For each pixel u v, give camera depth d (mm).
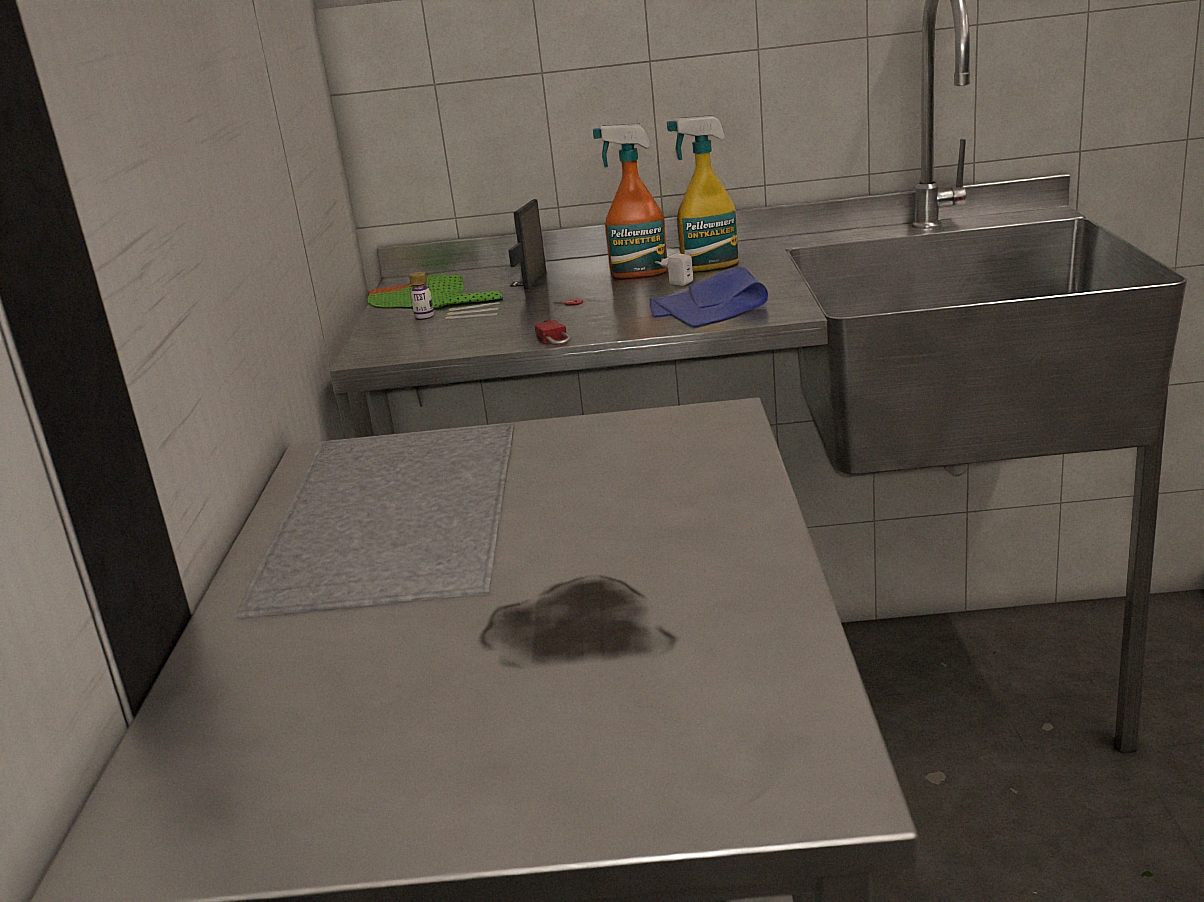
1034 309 1883
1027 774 2221
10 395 998
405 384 1914
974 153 2321
